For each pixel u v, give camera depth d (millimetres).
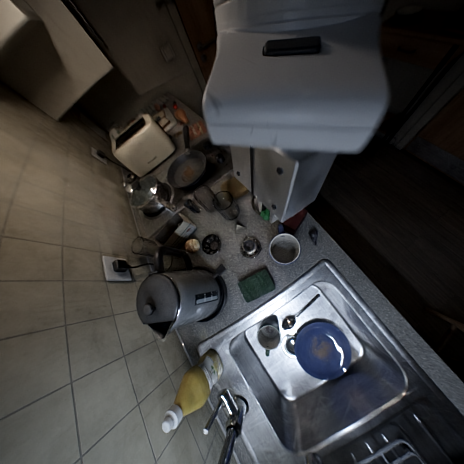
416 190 1101
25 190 303
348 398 332
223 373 389
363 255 1102
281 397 432
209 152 660
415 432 243
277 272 438
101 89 834
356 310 345
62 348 212
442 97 809
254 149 125
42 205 322
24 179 313
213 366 357
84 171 543
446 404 238
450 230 947
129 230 598
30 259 244
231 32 56
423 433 239
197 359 423
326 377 410
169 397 301
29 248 252
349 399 328
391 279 991
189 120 808
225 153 629
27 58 399
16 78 415
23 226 262
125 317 350
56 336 215
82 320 263
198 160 646
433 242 964
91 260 364
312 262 417
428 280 911
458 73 703
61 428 159
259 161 129
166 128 837
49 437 147
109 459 172
